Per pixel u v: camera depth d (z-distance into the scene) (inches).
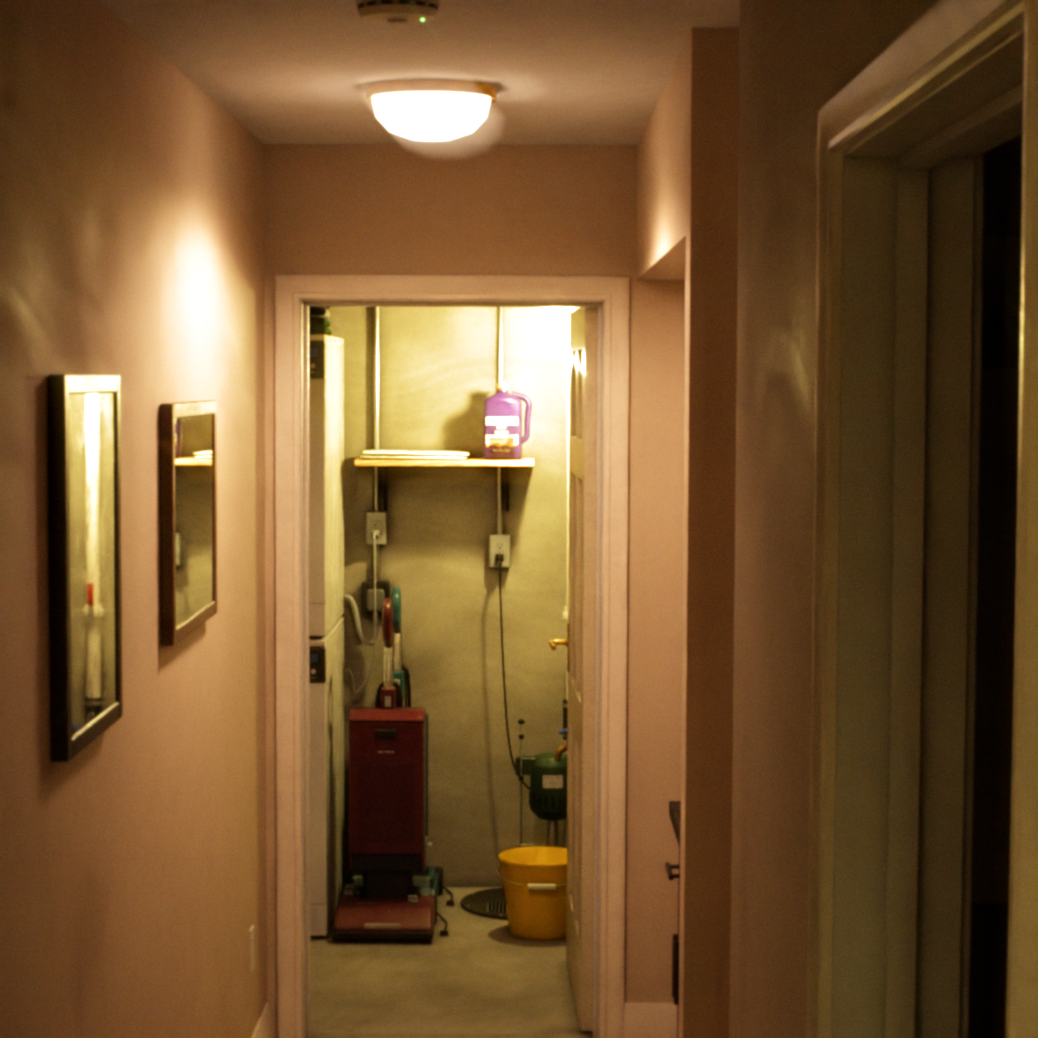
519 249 241.01
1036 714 48.59
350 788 296.50
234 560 217.85
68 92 138.24
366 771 296.30
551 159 240.40
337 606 308.01
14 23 123.54
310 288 240.87
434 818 323.25
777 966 101.74
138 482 164.10
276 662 243.22
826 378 82.34
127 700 159.92
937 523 82.26
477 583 321.12
